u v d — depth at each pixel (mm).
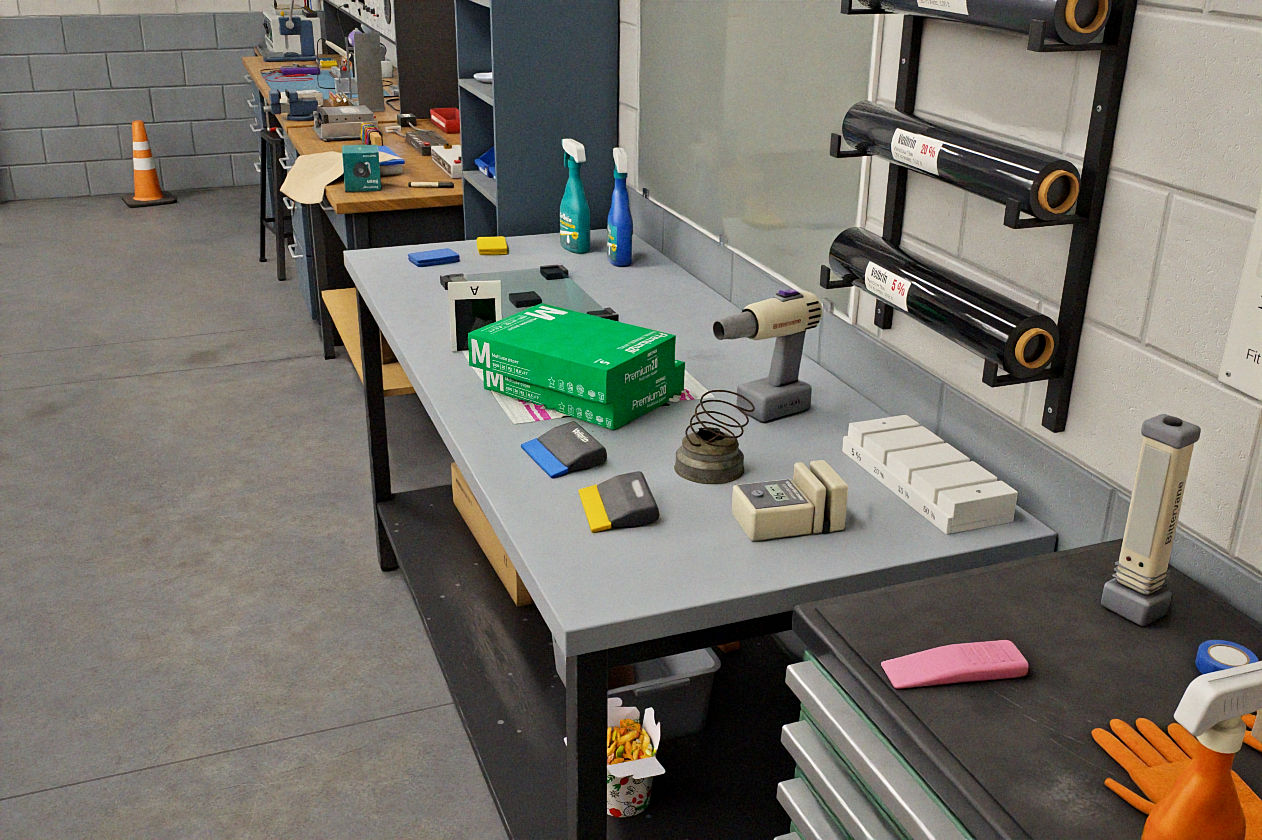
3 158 6988
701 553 1707
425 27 4613
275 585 3305
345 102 4958
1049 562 1541
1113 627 1407
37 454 4022
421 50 4639
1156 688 1301
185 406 4403
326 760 2655
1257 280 1388
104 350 4905
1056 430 1732
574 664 1580
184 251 6206
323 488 3832
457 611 2801
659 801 2233
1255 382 1410
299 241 5023
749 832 2164
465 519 3178
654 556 1697
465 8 3372
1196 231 1469
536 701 2499
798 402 2149
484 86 3319
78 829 2451
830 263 2057
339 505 3730
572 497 1855
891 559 1700
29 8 6754
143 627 3111
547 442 1991
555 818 2189
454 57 4694
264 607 3205
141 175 7030
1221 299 1447
